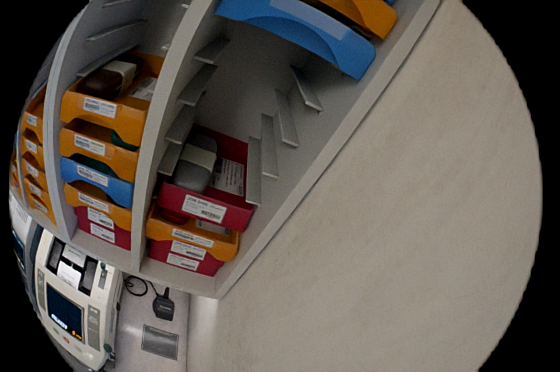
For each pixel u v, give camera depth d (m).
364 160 0.243
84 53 0.205
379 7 0.174
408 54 0.204
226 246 0.423
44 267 0.401
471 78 0.121
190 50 0.213
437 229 0.141
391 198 0.194
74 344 0.346
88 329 0.420
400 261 0.164
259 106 0.508
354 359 0.160
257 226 0.400
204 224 0.476
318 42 0.222
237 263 0.437
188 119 0.373
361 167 0.244
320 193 0.303
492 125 0.103
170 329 0.812
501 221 0.089
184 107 0.393
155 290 0.888
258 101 0.500
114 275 0.600
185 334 0.830
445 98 0.153
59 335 0.310
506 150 0.090
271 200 0.380
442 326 0.105
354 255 0.214
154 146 0.264
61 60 0.144
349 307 0.194
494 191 0.099
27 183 0.273
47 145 0.225
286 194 0.336
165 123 0.278
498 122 0.096
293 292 0.285
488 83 0.101
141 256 0.452
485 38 0.081
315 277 0.257
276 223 0.362
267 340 0.296
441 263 0.128
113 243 0.456
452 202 0.134
